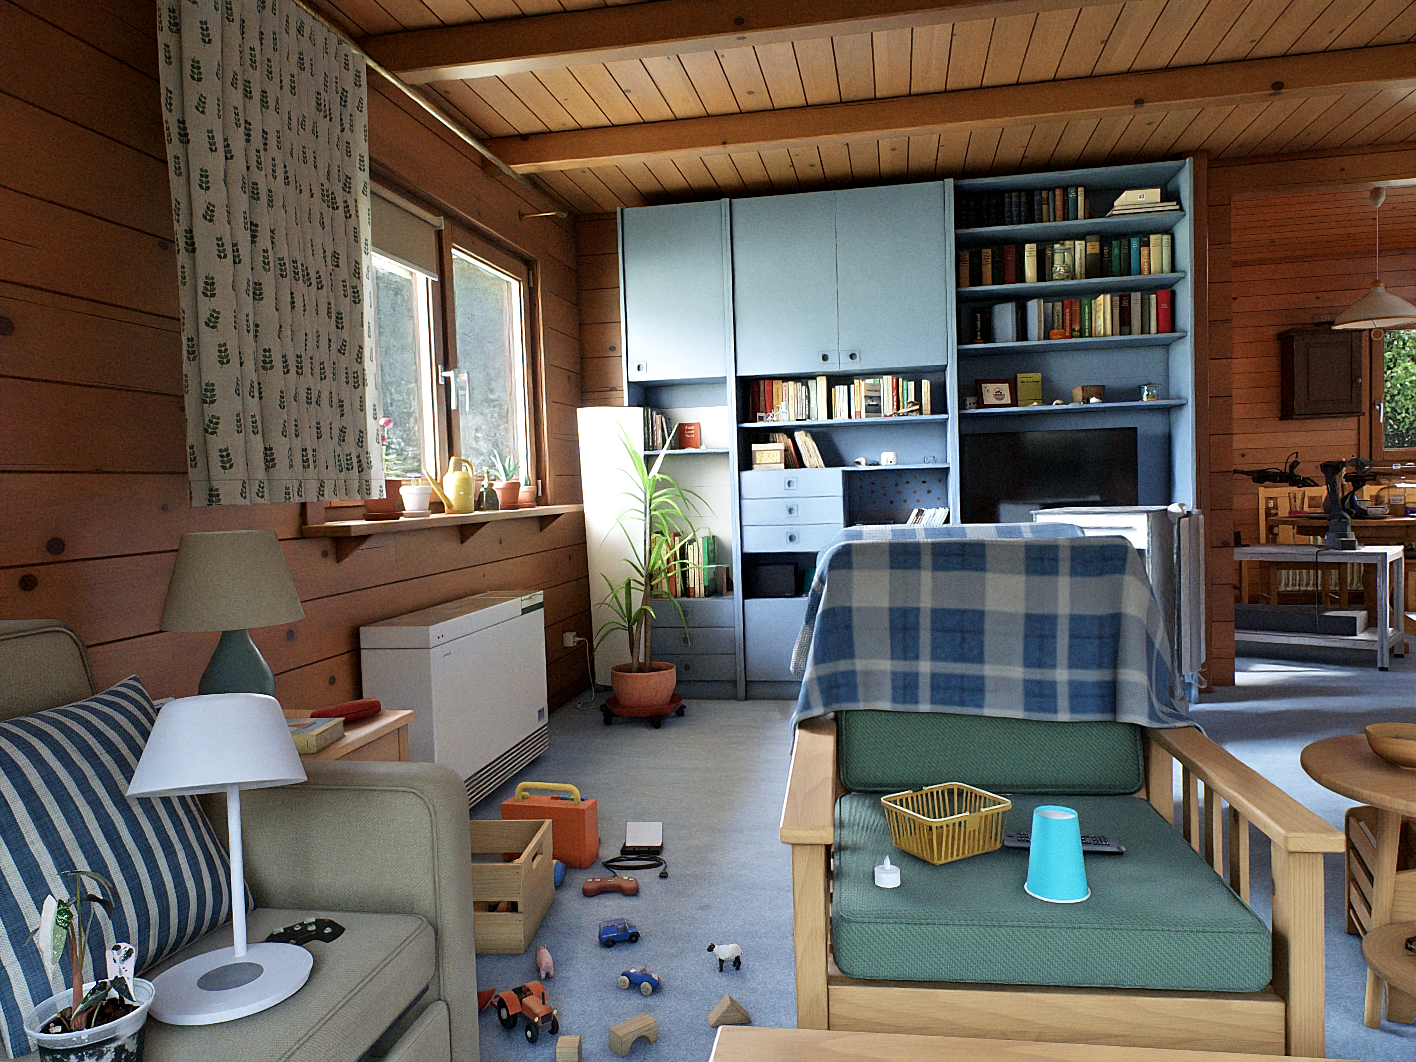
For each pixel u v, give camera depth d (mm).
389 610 3241
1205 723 4100
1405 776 1612
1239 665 5267
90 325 2071
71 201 2033
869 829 1764
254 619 2000
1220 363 4717
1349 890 2233
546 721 3902
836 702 1973
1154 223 4505
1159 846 1638
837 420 4690
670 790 3436
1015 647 1949
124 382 2157
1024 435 4689
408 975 1399
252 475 2238
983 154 4478
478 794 3273
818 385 4851
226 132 2191
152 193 2254
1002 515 4725
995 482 4723
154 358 2245
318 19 2548
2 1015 1148
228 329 2164
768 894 2545
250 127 2266
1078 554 1968
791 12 2886
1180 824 2951
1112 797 1895
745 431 5019
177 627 1977
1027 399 4773
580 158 3990
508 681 3536
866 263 4608
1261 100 3607
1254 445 7476
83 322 2053
